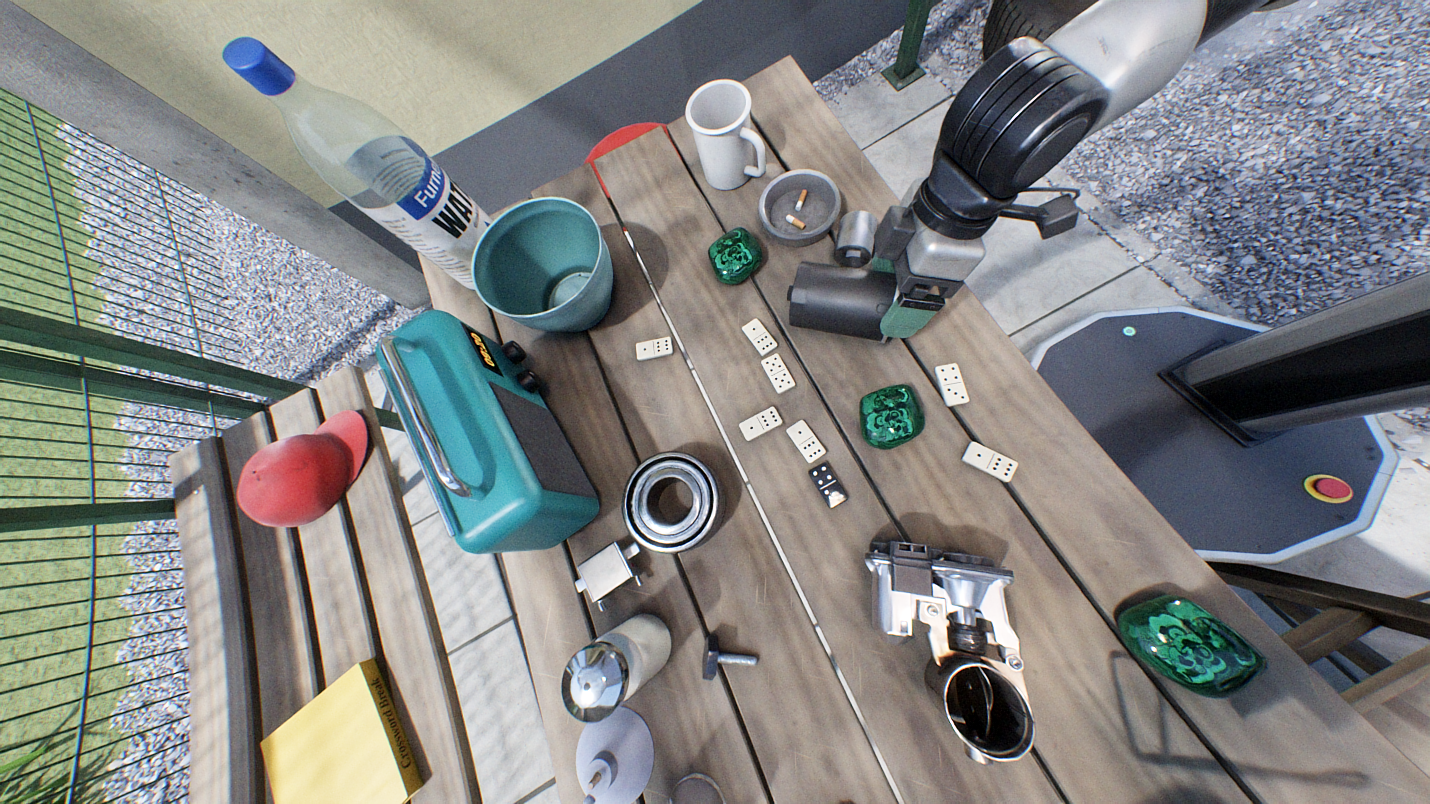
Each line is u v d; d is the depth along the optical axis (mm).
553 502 395
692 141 650
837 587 449
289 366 1616
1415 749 587
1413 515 1011
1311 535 802
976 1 1581
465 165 1276
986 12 1555
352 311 1644
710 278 578
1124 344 929
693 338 557
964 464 464
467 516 370
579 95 1261
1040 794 384
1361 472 819
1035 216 379
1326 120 1264
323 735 764
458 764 742
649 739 438
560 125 1302
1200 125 1320
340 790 736
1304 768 373
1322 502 813
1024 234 1309
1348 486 813
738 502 490
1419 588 980
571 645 477
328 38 980
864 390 504
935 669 389
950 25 1570
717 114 579
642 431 533
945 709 345
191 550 936
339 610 851
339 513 910
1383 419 1061
